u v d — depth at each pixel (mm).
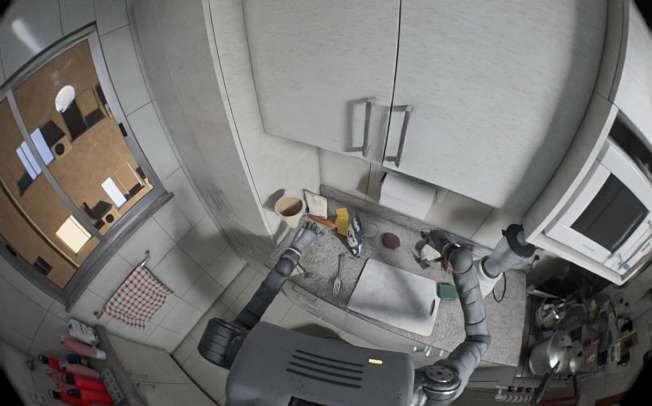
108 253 661
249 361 134
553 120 205
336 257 947
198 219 1203
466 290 443
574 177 184
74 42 253
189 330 1315
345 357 154
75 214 501
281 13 355
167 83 569
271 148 726
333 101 460
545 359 323
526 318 601
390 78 357
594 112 119
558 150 224
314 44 381
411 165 461
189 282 1246
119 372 411
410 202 801
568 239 238
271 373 126
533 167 281
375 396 109
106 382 323
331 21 328
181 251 1132
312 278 875
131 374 484
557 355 281
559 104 181
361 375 132
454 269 467
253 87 545
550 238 285
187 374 1034
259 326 183
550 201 253
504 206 373
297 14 344
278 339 168
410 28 270
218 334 319
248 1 356
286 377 125
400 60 322
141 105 658
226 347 308
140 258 855
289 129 594
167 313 1084
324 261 934
